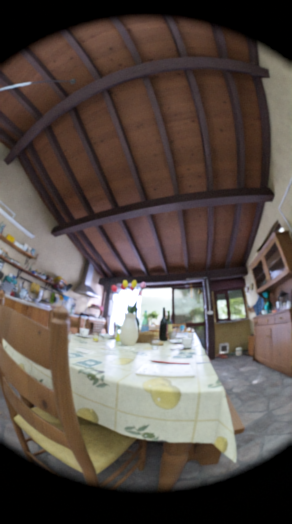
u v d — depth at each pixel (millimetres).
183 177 2018
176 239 3035
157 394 184
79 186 2256
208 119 1259
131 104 1223
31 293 2130
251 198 1717
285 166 1063
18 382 117
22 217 2051
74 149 1744
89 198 2474
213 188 2065
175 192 2106
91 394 203
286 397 330
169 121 1387
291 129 607
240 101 887
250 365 1478
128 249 3453
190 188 2142
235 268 3259
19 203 1953
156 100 1090
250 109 925
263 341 1452
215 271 3408
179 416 144
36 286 2239
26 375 129
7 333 164
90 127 1480
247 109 945
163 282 3729
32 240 2298
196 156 1726
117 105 1231
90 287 3689
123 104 1222
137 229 2951
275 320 1240
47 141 1564
